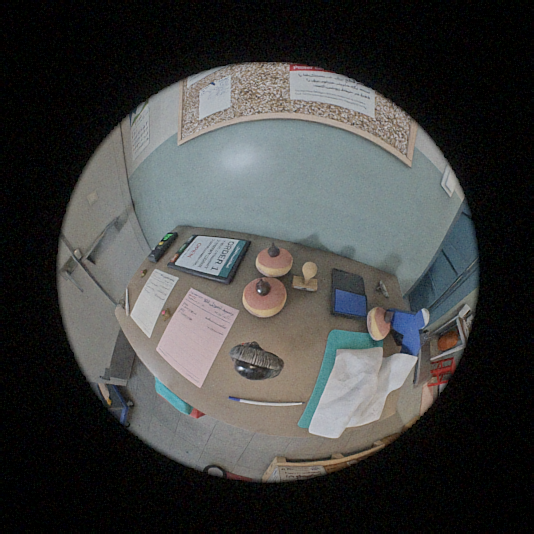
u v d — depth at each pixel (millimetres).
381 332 187
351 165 192
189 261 361
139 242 721
